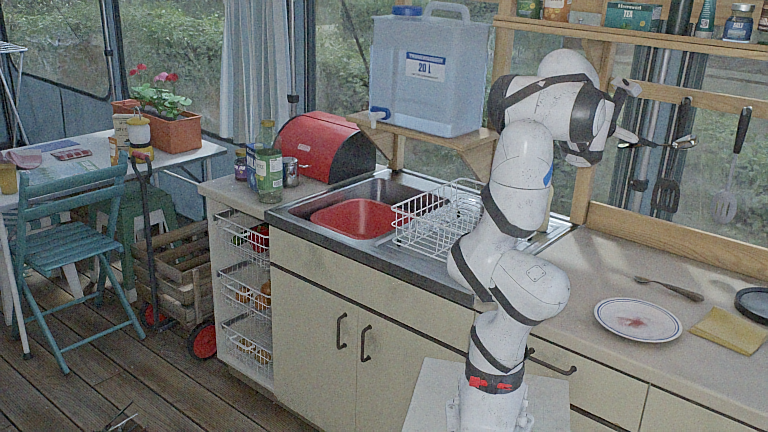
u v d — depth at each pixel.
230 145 3.353
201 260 3.109
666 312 1.606
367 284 1.942
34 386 2.615
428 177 2.469
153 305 2.741
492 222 1.215
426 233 1.976
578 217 2.090
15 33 7.553
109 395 2.573
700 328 1.561
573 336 1.522
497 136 2.169
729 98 1.740
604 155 4.284
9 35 7.465
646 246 1.998
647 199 2.043
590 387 1.546
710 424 1.382
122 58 3.762
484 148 2.175
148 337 2.948
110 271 2.935
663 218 2.029
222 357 2.634
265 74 2.910
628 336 1.500
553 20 1.861
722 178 4.072
